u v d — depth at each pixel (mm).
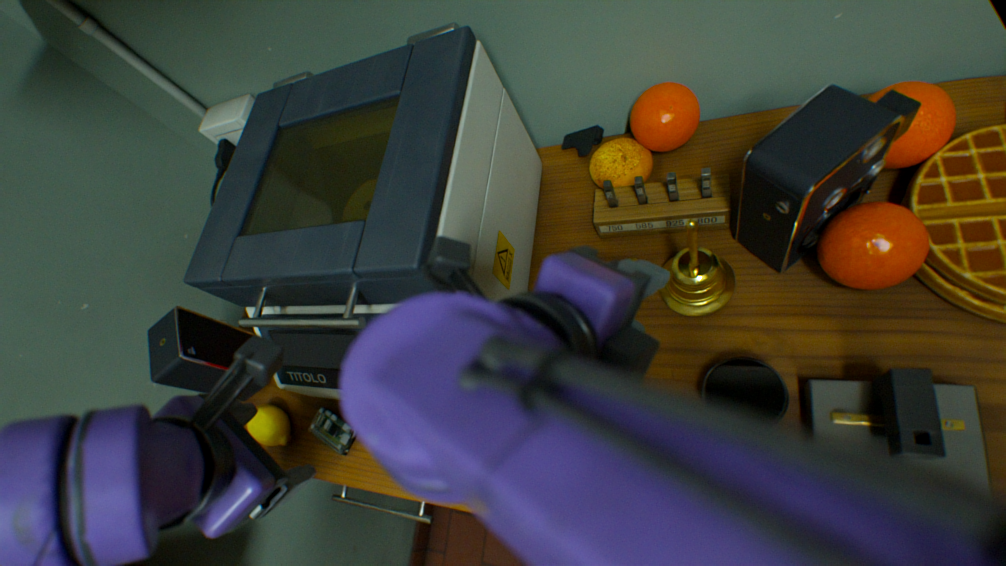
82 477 197
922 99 383
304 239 409
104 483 200
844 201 420
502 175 488
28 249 581
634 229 517
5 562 181
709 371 427
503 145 492
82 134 636
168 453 249
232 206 482
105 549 202
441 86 408
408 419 150
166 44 576
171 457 251
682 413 94
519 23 483
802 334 424
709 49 479
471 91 425
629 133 588
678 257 452
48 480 192
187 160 771
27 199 581
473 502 151
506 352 140
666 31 467
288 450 630
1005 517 54
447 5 475
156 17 538
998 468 335
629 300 253
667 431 100
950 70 456
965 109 434
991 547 56
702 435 95
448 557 1356
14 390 566
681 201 481
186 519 274
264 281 425
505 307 235
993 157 379
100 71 639
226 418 348
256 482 308
